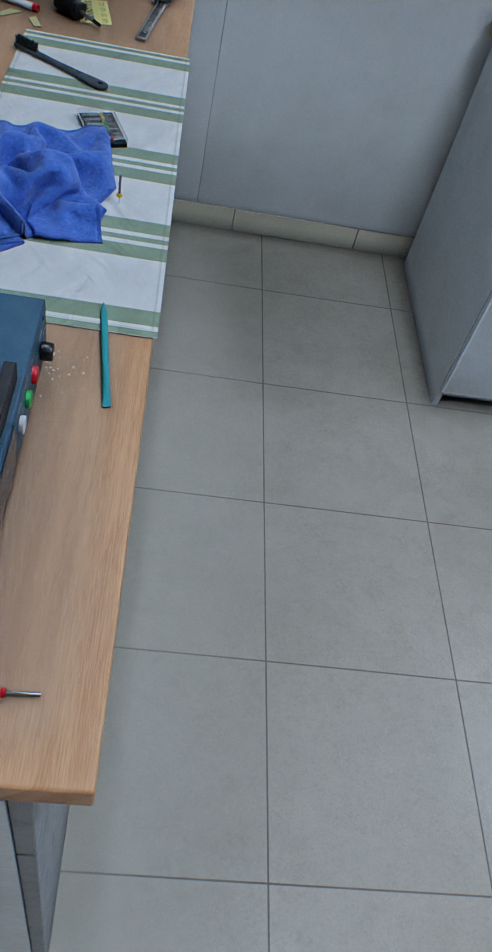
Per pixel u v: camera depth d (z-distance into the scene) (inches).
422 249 93.31
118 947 47.90
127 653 60.07
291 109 86.85
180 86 45.55
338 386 83.42
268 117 87.59
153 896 49.98
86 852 50.93
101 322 31.40
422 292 91.36
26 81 42.88
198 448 74.49
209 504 70.46
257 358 84.06
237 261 94.45
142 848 51.64
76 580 24.06
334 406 81.36
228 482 72.46
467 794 57.67
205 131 88.96
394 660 63.65
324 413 80.45
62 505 25.73
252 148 90.40
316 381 83.33
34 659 22.25
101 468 26.97
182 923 49.30
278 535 69.58
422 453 79.17
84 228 34.98
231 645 61.98
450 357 80.28
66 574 24.13
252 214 96.53
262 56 82.58
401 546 71.17
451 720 61.18
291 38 81.14
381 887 52.62
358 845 54.08
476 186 79.10
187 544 67.31
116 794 53.50
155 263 34.65
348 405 81.81
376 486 75.28
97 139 38.98
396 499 74.66
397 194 94.54
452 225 84.44
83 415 28.37
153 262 34.67
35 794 20.37
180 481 71.57
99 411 28.63
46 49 45.64
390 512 73.51
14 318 26.96
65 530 25.13
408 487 75.91
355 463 76.73
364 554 69.88
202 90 85.43
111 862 50.80
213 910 50.05
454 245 83.13
